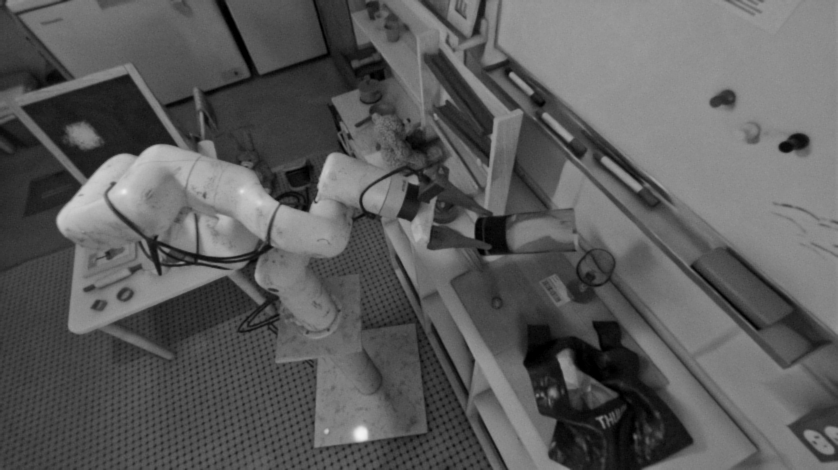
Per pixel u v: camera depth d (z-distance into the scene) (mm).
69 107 1423
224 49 2708
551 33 774
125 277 1396
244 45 3286
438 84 1091
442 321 1307
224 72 2820
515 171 1172
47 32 2247
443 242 613
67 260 2104
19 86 2564
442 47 980
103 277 1374
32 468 1519
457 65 942
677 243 635
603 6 637
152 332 1811
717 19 489
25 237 2238
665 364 817
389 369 1604
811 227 483
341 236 575
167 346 1764
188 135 1769
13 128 2606
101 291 1379
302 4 2684
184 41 2570
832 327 507
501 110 831
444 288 964
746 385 690
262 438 1507
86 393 1672
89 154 1535
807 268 506
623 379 746
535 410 784
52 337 1843
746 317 550
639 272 834
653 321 855
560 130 791
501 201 987
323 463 1440
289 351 950
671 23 544
